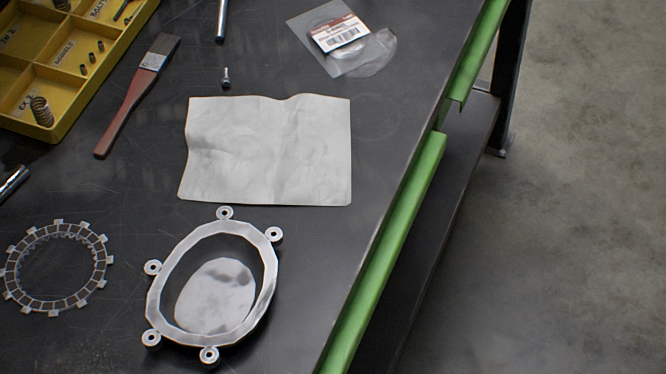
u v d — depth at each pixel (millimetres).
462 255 2086
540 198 2172
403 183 1169
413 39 1268
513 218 2141
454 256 2084
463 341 1963
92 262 1071
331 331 1015
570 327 1978
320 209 1108
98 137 1178
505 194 2180
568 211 2150
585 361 1932
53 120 1184
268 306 1005
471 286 2039
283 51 1259
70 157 1160
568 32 2482
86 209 1114
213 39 1275
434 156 1215
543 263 2070
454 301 2019
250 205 1113
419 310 2007
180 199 1120
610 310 2000
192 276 1053
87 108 1206
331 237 1085
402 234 1147
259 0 1318
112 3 1313
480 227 2128
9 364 998
